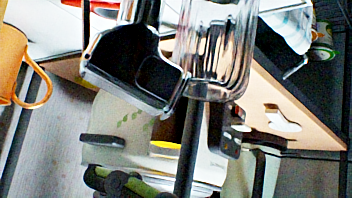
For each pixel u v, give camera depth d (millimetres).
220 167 532
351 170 882
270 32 689
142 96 192
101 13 361
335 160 925
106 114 521
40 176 652
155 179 487
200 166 497
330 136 751
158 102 193
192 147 348
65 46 501
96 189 220
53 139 676
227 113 518
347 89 906
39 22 435
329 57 926
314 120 665
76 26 427
